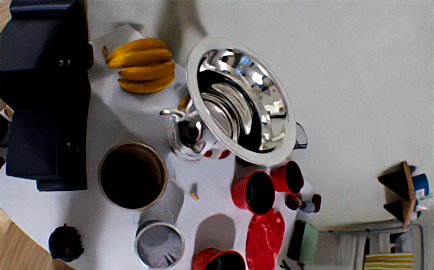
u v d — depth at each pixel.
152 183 0.263
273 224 0.439
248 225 0.408
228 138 0.156
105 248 0.204
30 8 0.069
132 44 0.299
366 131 0.370
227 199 0.401
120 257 0.212
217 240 0.341
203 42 0.186
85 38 0.533
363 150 0.424
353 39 0.231
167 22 0.377
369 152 0.415
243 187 0.355
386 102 0.277
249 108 0.302
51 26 0.095
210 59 0.215
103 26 0.449
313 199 0.624
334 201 0.767
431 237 0.395
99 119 0.283
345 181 0.589
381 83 0.256
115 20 0.414
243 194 0.345
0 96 0.074
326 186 0.681
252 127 0.290
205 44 0.188
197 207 0.347
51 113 0.147
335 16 0.218
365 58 0.243
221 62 0.239
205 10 0.320
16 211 0.118
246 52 0.247
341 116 0.384
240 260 0.282
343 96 0.339
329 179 0.628
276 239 0.425
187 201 0.340
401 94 0.237
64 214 0.182
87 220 0.206
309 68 0.334
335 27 0.234
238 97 0.307
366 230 0.782
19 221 0.115
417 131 0.258
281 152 0.202
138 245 0.230
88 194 0.225
